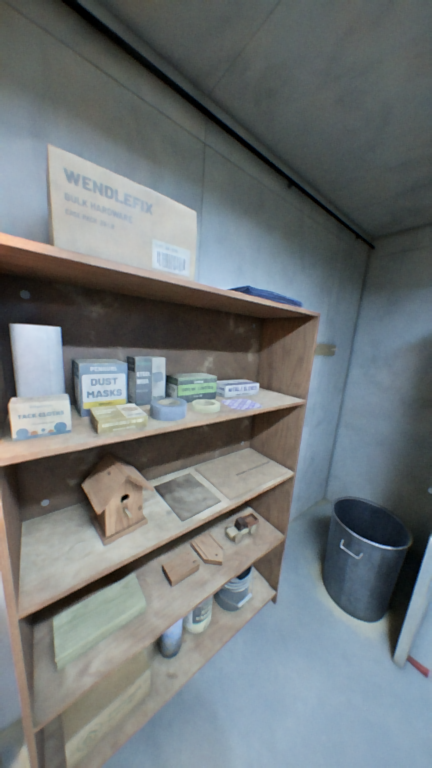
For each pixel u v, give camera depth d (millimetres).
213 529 1389
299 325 1201
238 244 1178
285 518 1365
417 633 1345
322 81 856
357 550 1362
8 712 948
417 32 707
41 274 652
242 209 1150
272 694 1102
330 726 1022
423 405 1839
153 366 917
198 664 1113
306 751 954
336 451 2412
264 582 1517
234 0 668
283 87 885
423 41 726
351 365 2236
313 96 909
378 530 1633
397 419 1980
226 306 1009
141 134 826
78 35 680
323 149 1149
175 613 953
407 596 1592
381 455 2093
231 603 1292
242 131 1065
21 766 877
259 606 1377
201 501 1005
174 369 1092
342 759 942
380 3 654
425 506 1875
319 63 802
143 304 945
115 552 748
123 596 950
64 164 491
